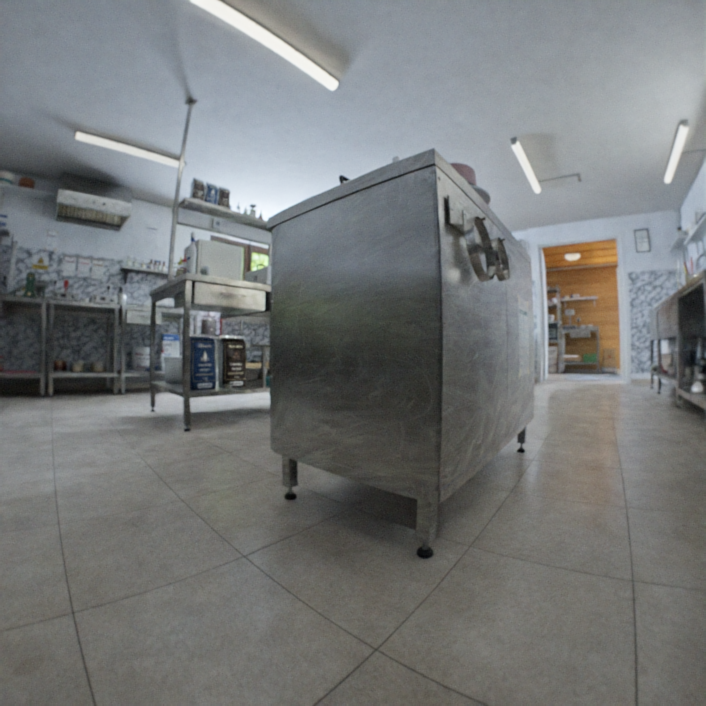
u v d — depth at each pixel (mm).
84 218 3360
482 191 1136
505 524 881
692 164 2483
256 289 2391
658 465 1093
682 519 670
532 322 1563
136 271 3931
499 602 560
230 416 2539
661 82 1671
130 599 516
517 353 1285
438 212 742
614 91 1930
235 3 1524
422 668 424
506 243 1209
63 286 3247
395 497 1137
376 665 437
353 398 894
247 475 1319
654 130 2205
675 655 309
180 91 2209
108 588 529
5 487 807
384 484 817
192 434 1913
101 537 706
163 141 2835
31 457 1125
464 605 568
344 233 933
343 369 921
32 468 1018
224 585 624
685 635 334
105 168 3100
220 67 2035
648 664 315
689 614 370
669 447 1274
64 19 1288
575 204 4054
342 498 1135
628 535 684
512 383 1216
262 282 2517
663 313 2657
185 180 3675
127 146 2746
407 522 949
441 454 723
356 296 897
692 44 1272
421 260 769
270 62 2049
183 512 938
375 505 1076
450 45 1869
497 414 1058
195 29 1661
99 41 1539
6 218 2584
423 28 1753
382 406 831
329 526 931
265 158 3372
